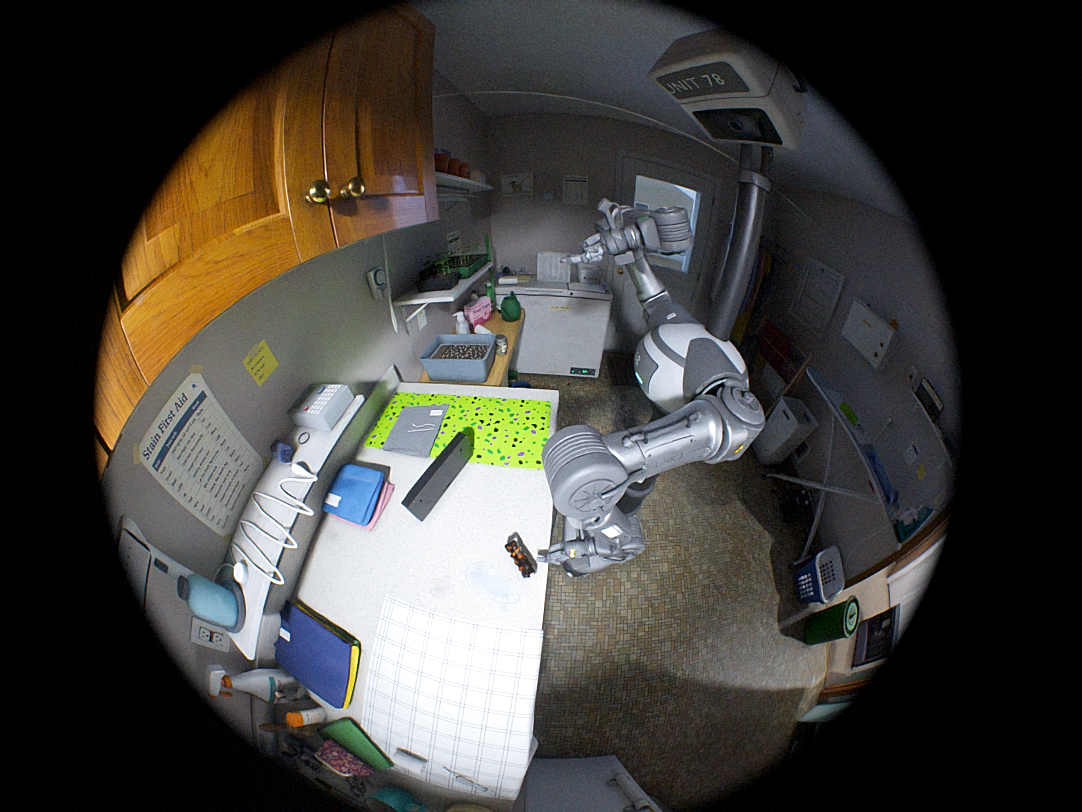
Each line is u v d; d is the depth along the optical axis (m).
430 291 0.852
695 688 0.540
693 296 2.045
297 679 0.147
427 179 0.378
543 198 1.640
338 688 0.179
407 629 0.348
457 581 0.439
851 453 0.718
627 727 0.459
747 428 0.238
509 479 0.624
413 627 0.353
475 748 0.155
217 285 0.080
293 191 0.119
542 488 0.605
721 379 0.296
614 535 0.336
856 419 0.604
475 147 1.101
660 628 0.867
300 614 0.278
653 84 0.372
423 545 0.492
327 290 0.493
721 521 1.258
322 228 0.192
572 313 1.850
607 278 2.097
